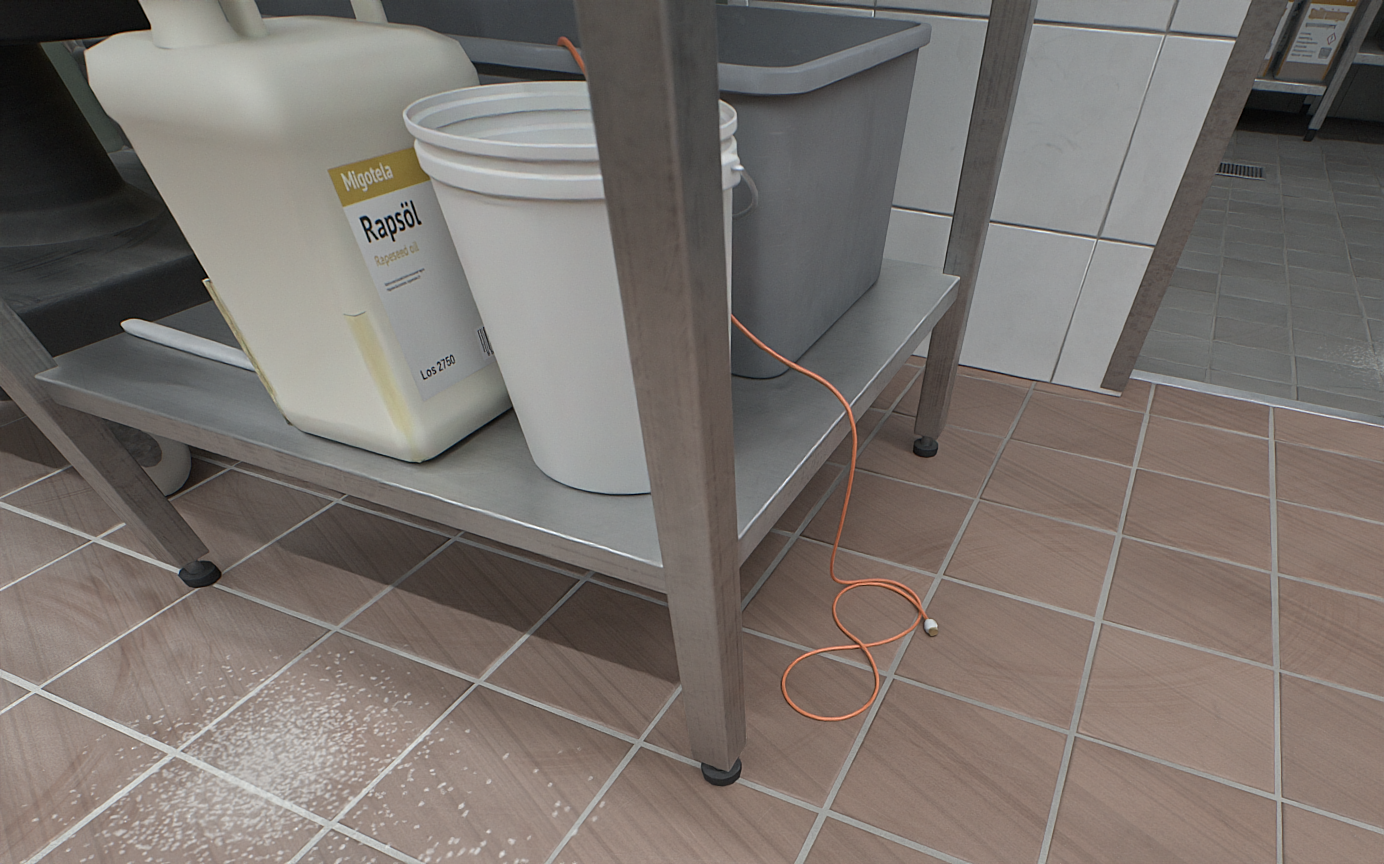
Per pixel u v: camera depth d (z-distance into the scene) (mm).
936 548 848
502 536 483
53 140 758
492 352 523
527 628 735
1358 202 1967
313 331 442
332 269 403
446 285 468
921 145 984
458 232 377
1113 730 667
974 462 982
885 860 571
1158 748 654
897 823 592
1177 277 1512
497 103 417
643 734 649
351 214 397
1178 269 1547
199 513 849
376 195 406
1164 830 596
